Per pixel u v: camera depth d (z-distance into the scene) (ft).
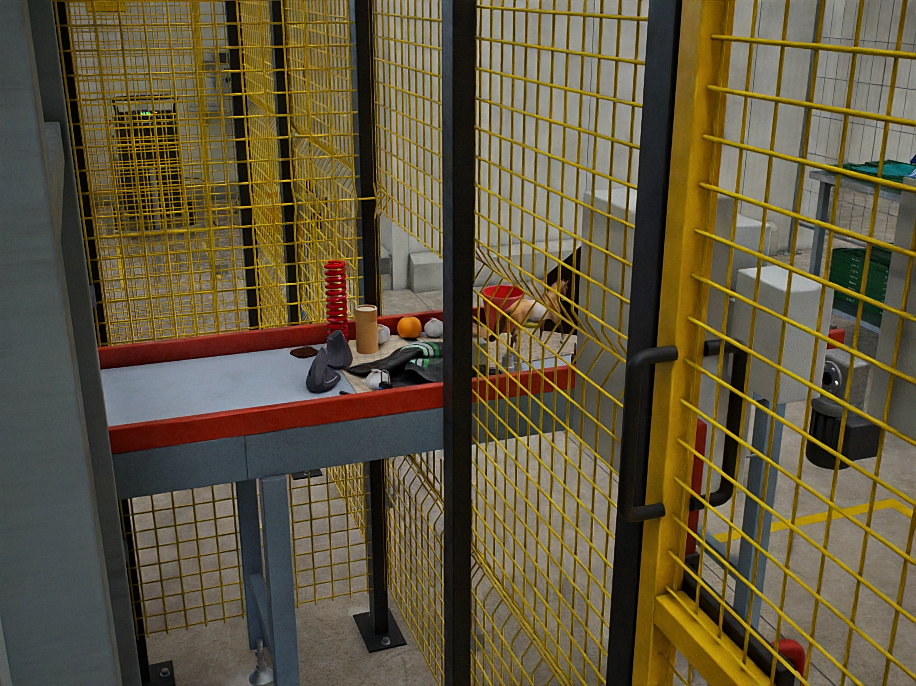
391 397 6.614
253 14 12.652
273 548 6.633
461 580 6.758
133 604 8.369
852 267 16.627
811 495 11.915
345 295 7.617
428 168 19.079
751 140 21.331
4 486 2.484
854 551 10.753
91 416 5.266
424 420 6.755
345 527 11.198
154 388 7.039
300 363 7.501
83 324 5.097
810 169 22.095
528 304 7.511
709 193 3.481
